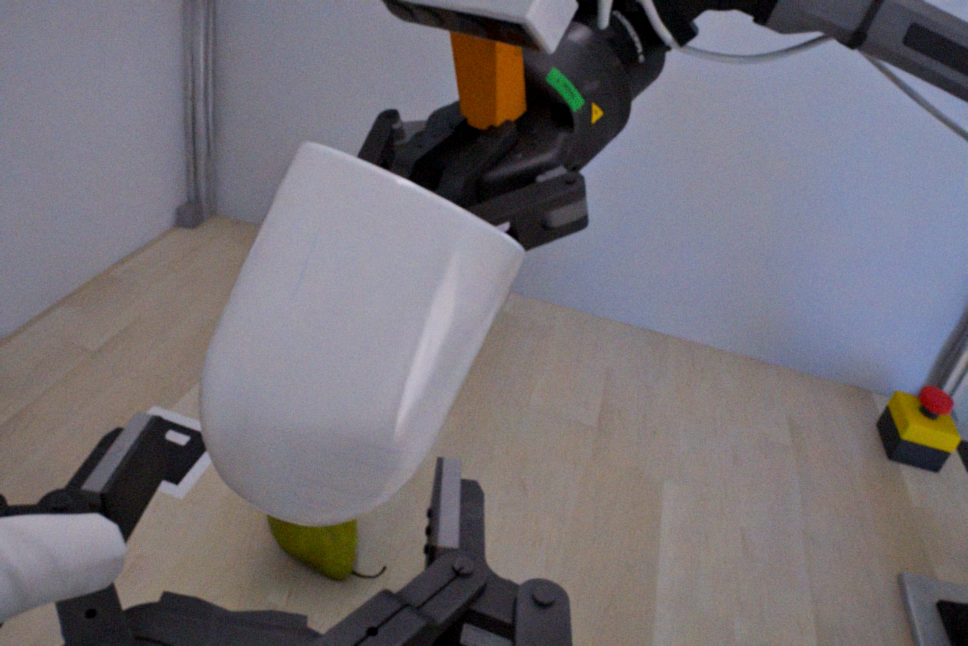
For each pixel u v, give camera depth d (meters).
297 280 0.185
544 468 0.618
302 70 0.808
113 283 0.755
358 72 0.792
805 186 0.724
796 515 0.610
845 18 0.305
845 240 0.740
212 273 0.809
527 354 0.771
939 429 0.673
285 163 0.877
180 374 0.642
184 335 0.696
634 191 0.780
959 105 0.635
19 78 0.567
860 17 0.302
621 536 0.560
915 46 0.299
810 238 0.750
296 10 0.772
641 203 0.785
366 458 0.193
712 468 0.652
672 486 0.622
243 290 0.196
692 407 0.734
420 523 0.540
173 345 0.678
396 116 0.341
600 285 0.849
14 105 0.571
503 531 0.546
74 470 0.515
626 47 0.337
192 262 0.823
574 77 0.308
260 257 0.195
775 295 0.795
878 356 0.796
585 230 0.819
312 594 0.465
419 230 0.183
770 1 0.319
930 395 0.682
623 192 0.784
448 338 0.196
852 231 0.733
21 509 0.143
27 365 0.608
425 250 0.184
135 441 0.168
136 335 0.681
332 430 0.186
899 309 0.760
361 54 0.780
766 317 0.812
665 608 0.502
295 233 0.187
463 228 0.187
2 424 0.538
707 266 0.801
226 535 0.494
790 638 0.488
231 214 0.939
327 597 0.466
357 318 0.183
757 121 0.705
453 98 0.780
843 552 0.575
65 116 0.642
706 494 0.619
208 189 0.915
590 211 0.806
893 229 0.718
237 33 0.803
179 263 0.816
